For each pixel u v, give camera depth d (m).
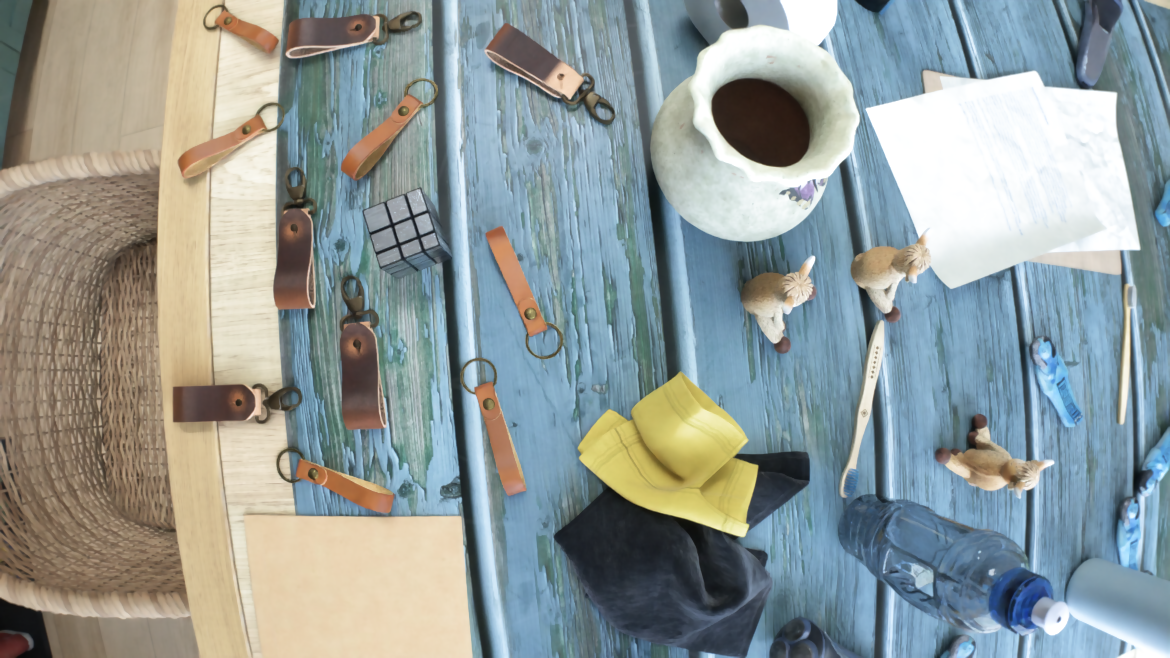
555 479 0.531
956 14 0.547
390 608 0.525
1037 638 0.520
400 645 0.524
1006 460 0.472
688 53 0.545
